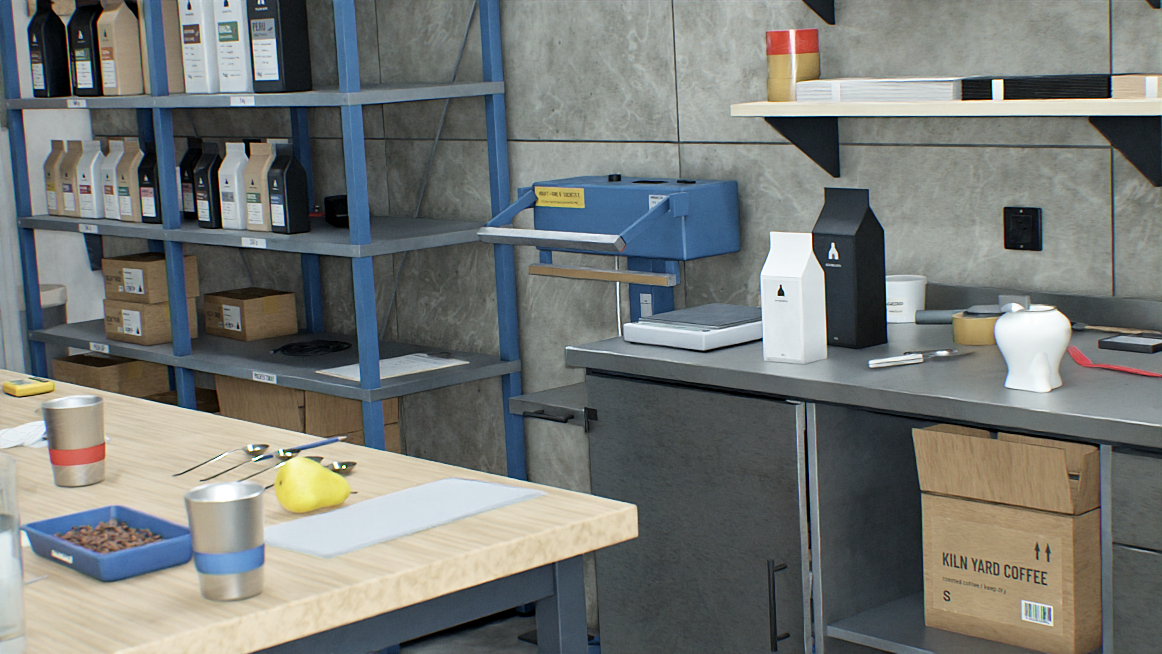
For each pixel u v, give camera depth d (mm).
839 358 3434
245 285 5866
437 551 2108
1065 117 3614
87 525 2217
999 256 3770
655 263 4371
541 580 2247
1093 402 2941
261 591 1984
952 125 3810
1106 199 3573
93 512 2239
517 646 4752
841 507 3397
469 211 4996
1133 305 3541
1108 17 3515
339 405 4997
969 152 3789
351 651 2069
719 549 3522
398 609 2108
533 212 4805
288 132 5572
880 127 3946
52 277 8286
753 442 3418
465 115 4952
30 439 2805
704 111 4313
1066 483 3099
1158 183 3470
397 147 5189
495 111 4784
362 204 4534
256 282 5816
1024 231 3708
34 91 5790
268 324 5480
